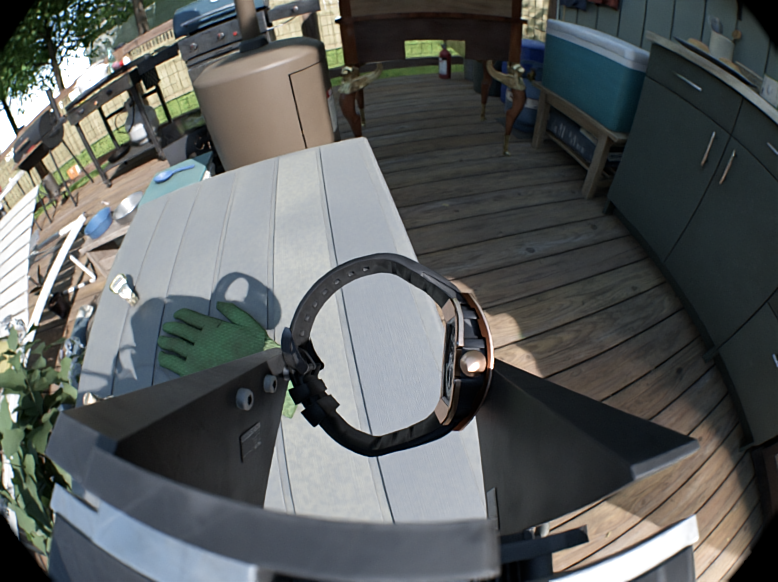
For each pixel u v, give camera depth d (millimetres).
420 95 2260
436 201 1384
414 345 330
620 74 835
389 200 486
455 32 1085
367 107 2152
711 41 497
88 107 1370
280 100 762
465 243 1215
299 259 418
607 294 1015
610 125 1023
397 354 325
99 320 378
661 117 746
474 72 2178
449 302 117
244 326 344
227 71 665
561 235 1213
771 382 404
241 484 71
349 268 126
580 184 1434
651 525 491
